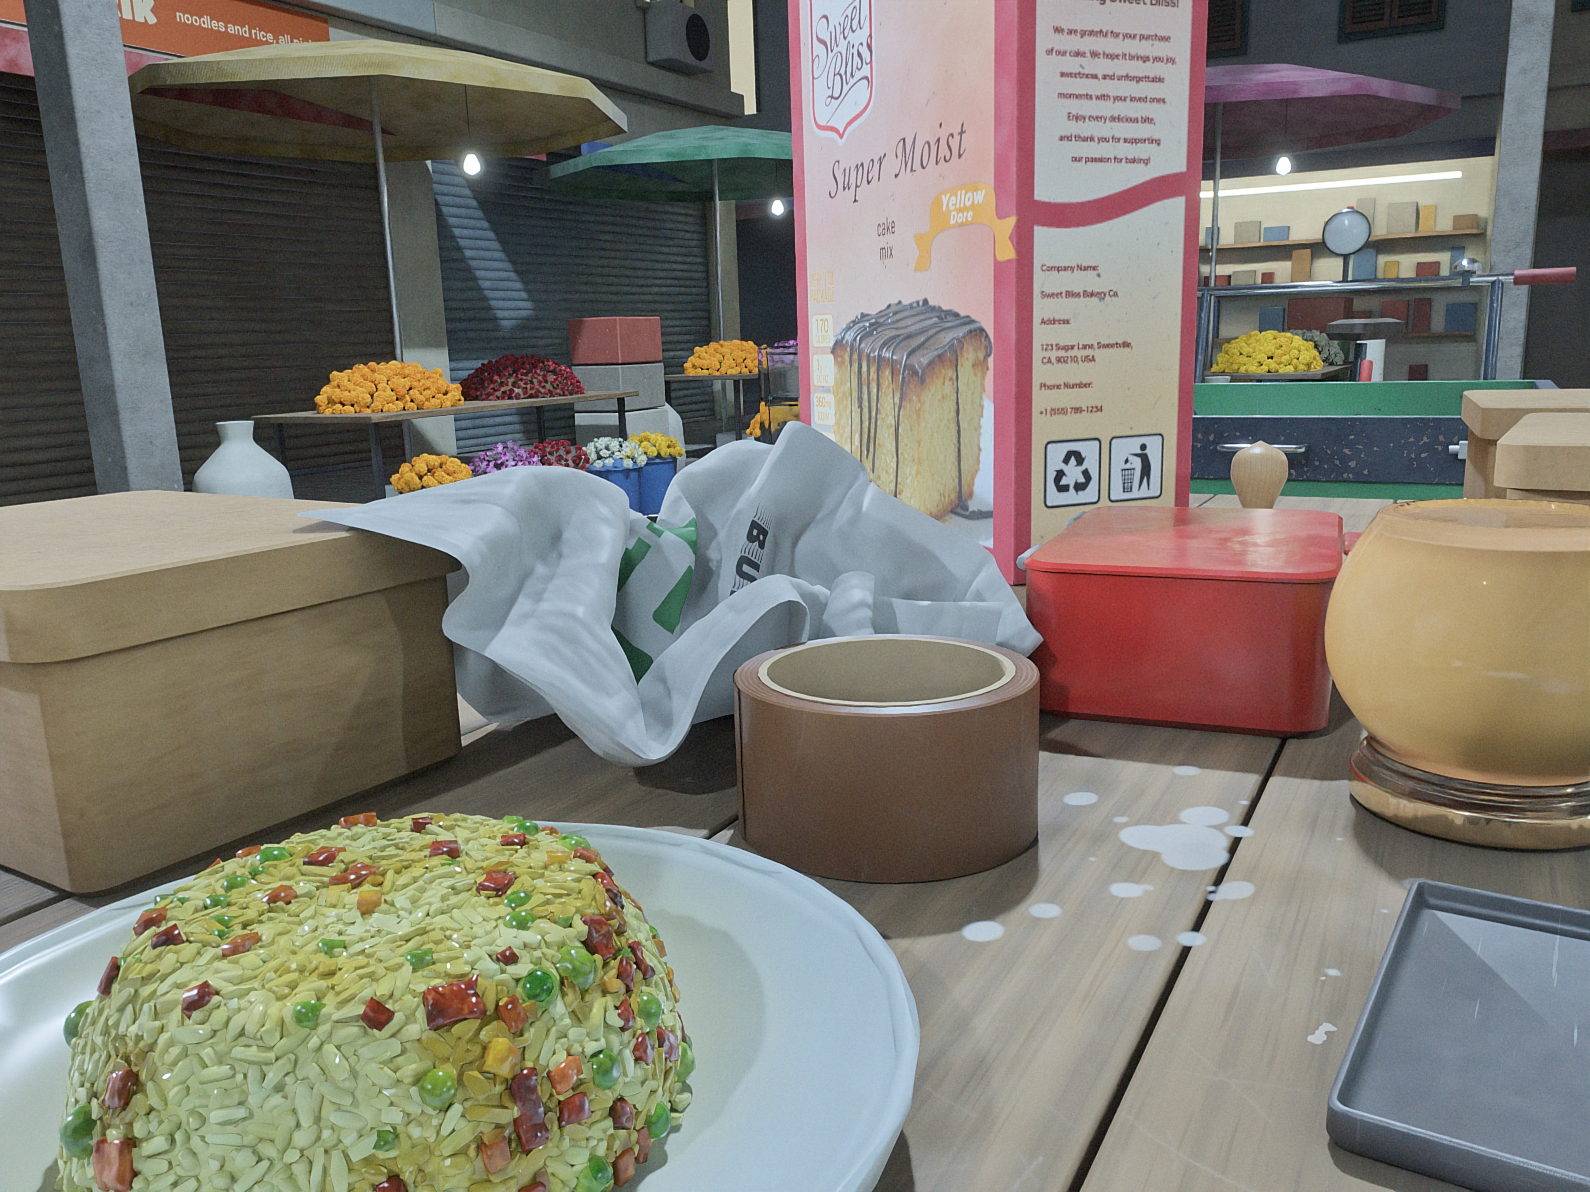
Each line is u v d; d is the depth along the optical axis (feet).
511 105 21.767
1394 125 24.758
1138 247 2.322
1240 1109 0.768
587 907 0.722
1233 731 1.465
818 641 1.327
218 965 0.652
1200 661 1.455
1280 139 26.599
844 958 0.848
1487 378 8.597
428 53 17.313
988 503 2.407
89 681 1.079
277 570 1.205
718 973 0.896
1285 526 1.714
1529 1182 0.667
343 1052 0.608
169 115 20.267
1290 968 0.933
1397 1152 0.703
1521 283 8.584
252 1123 0.599
